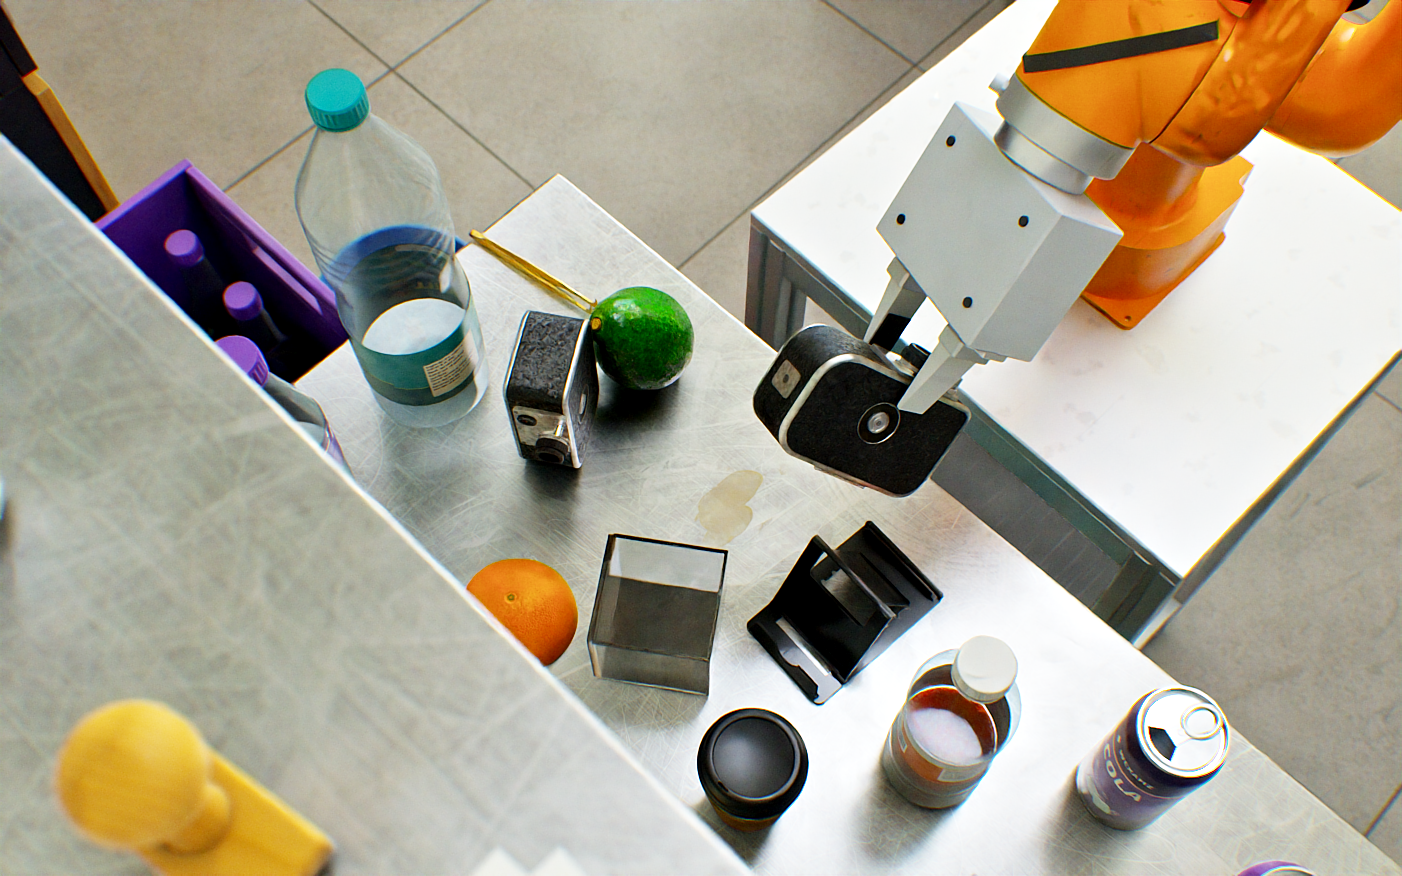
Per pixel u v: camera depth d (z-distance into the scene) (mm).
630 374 1014
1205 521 1045
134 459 421
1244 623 1900
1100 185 1064
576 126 2265
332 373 1076
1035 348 797
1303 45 706
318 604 401
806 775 846
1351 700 1853
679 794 936
